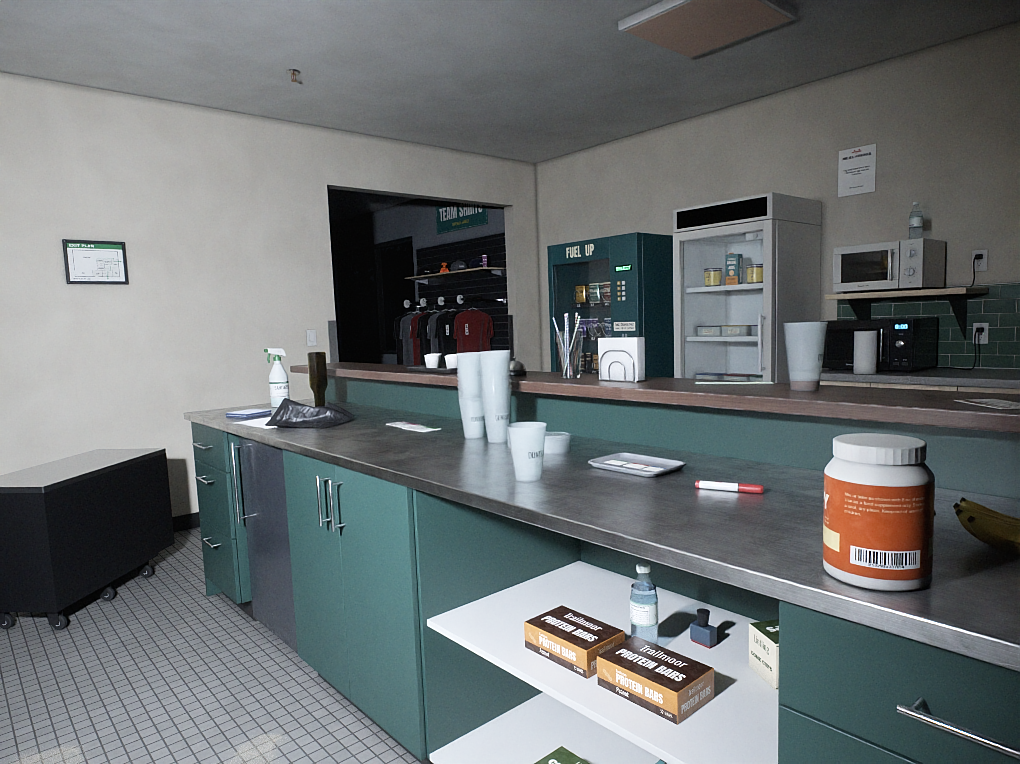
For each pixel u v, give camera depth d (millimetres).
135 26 3093
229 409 3158
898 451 851
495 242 6625
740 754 1173
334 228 9188
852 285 3756
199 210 4250
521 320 6120
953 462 1327
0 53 3329
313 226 4756
